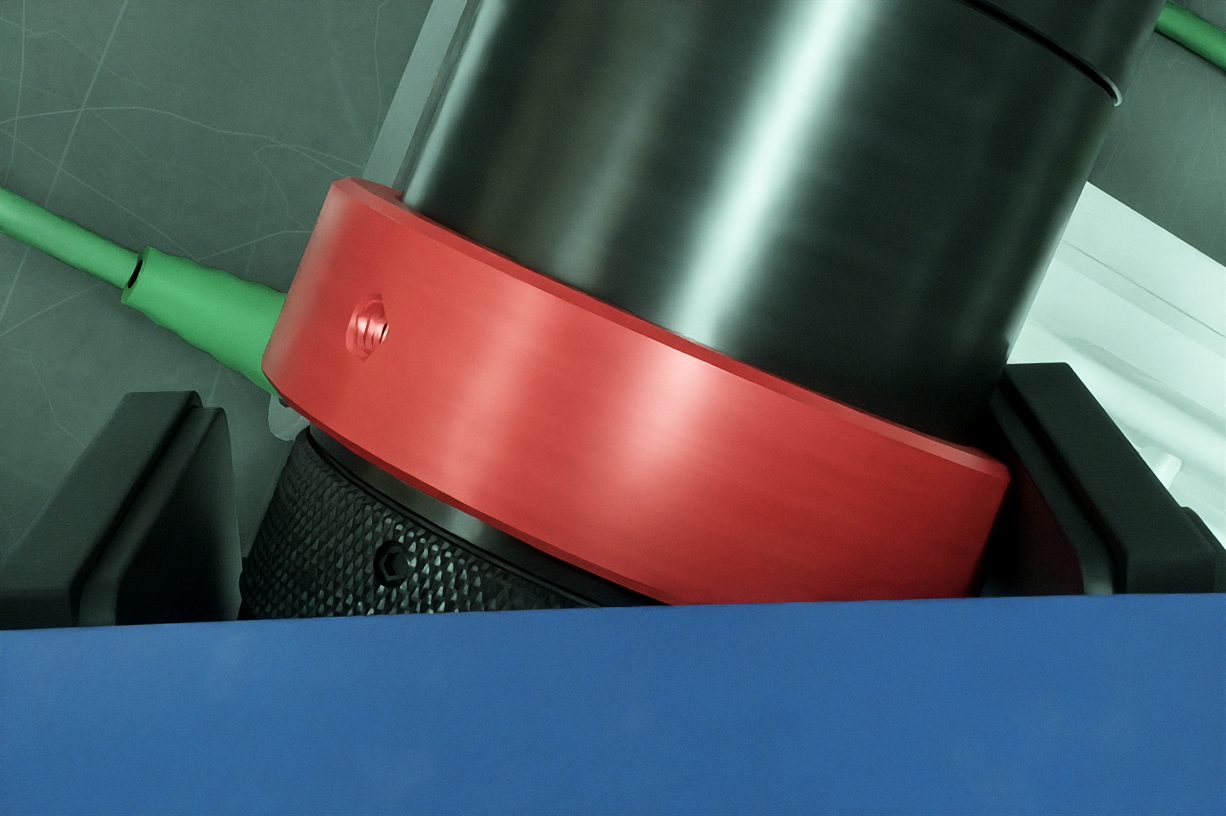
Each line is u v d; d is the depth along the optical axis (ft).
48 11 1.015
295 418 0.983
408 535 0.415
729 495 0.389
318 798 0.207
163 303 0.963
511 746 0.216
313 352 0.425
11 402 1.071
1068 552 0.383
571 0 0.415
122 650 0.245
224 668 0.239
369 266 0.416
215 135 1.060
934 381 0.422
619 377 0.387
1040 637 0.240
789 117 0.396
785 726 0.219
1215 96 1.240
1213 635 0.240
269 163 1.073
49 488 1.092
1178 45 1.220
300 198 1.084
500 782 0.209
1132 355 1.020
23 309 1.057
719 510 0.389
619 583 0.392
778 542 0.393
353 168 1.088
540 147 0.413
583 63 0.410
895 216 0.403
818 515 0.395
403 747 0.217
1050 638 0.239
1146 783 0.206
